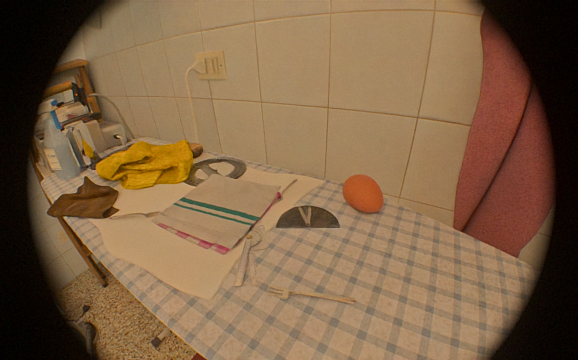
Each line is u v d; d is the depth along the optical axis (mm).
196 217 376
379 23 410
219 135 786
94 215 386
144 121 1004
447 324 216
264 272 289
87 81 1037
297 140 633
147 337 992
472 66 365
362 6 409
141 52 799
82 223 379
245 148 751
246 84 632
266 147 703
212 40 618
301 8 466
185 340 218
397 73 437
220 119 748
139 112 993
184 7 610
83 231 360
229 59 621
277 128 649
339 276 280
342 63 482
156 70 801
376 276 277
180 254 317
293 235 345
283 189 458
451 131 434
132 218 390
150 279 280
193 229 353
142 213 392
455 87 396
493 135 313
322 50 489
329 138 581
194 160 600
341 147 576
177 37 677
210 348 209
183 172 496
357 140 546
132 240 341
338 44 467
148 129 1017
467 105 398
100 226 371
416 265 287
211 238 335
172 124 899
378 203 351
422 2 357
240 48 587
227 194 434
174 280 276
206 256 313
